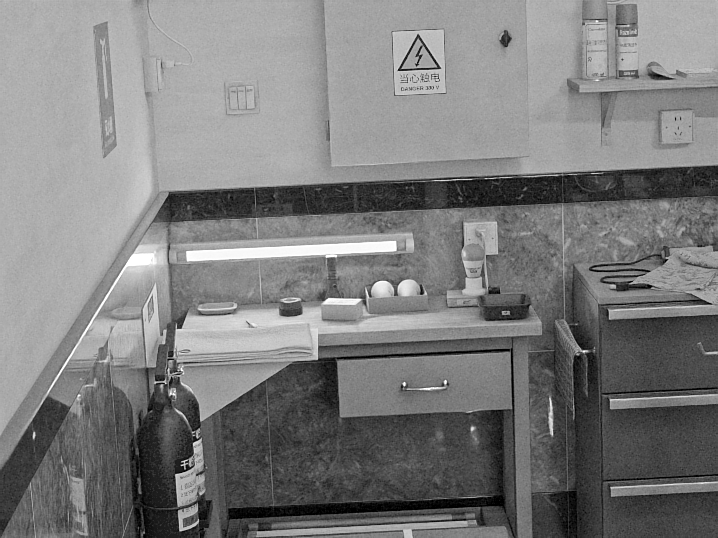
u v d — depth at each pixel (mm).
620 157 4082
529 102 4047
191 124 4037
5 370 2093
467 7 3835
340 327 3810
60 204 2580
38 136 2413
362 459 4212
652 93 4050
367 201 4059
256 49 4002
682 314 3683
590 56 3909
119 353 3046
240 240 4071
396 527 4006
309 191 4050
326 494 4229
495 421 4199
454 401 3822
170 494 3102
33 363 2287
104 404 2821
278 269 4100
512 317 3801
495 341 3810
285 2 3980
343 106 3877
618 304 3709
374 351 3807
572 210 4087
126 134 3465
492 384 3816
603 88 3844
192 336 3634
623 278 3884
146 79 3850
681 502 3808
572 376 3780
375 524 4059
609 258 4115
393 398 3817
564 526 4259
